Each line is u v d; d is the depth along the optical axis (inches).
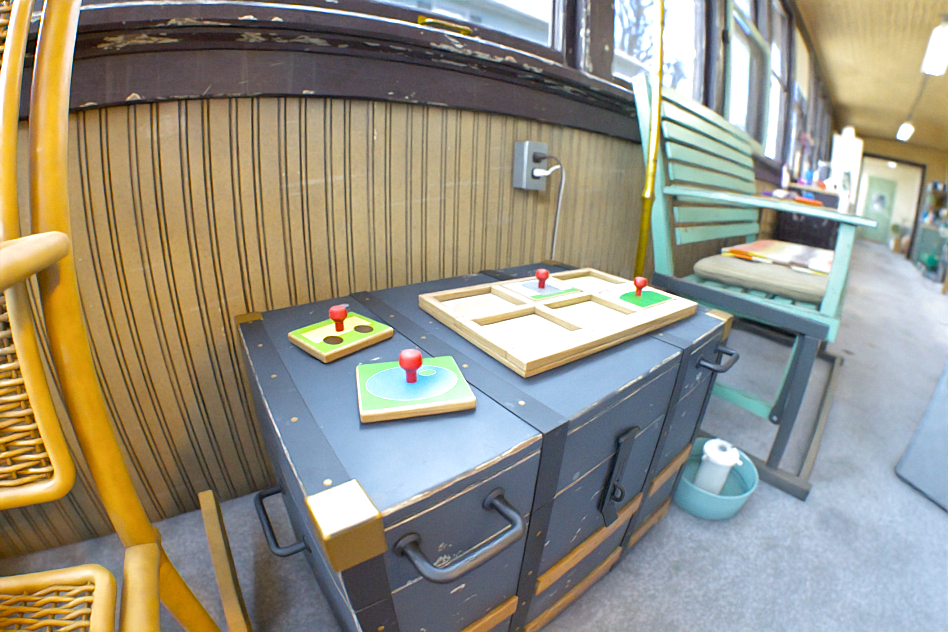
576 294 22.24
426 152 30.56
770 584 20.70
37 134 6.36
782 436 29.65
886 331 69.42
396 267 31.99
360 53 23.62
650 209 30.51
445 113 30.36
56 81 6.42
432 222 32.84
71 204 15.93
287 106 22.83
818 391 45.94
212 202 21.86
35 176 6.56
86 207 16.64
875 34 89.18
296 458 9.72
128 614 6.48
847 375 49.96
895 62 101.68
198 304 22.96
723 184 47.43
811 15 97.81
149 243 19.84
